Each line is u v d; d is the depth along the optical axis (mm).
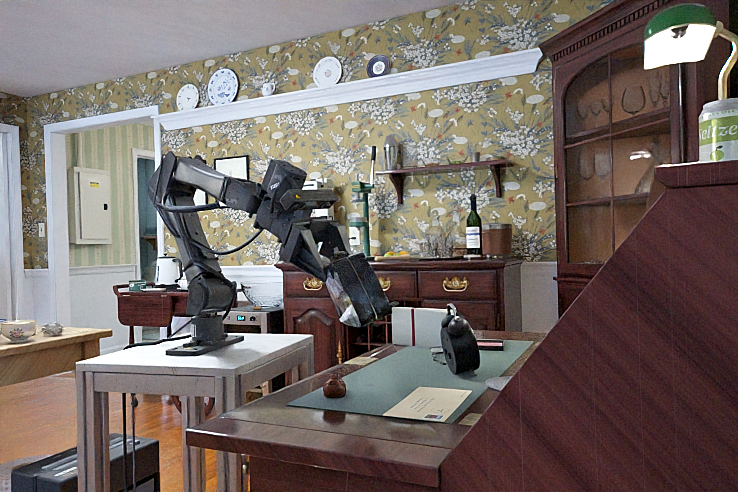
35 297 4764
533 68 2925
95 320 5308
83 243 5099
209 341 1156
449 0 3087
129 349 1191
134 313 3532
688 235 495
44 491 1496
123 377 1037
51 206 4647
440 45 3169
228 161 3820
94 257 5314
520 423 561
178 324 4068
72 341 1753
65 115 4568
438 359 1152
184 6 3074
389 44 3307
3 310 4648
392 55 3299
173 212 1106
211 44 3639
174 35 3478
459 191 3131
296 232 952
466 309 2638
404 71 3267
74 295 5120
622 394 520
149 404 3679
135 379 1030
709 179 485
